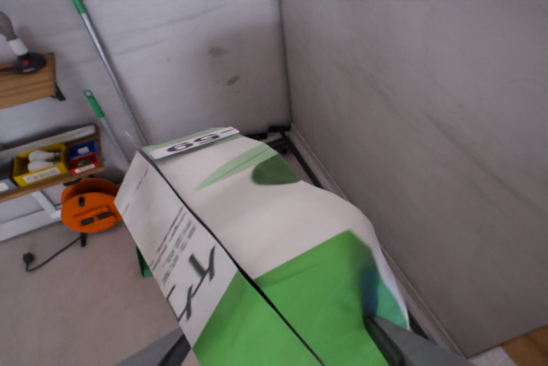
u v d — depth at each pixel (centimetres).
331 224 10.2
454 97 82.4
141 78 163.3
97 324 155.9
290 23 158.6
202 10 153.6
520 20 62.9
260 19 164.1
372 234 11.4
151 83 166.2
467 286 103.8
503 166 76.4
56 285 171.2
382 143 119.2
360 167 141.7
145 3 145.1
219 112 187.5
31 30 139.1
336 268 10.0
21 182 146.0
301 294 9.6
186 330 10.1
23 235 193.9
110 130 132.7
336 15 119.0
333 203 10.8
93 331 154.1
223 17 158.2
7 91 127.0
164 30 153.7
